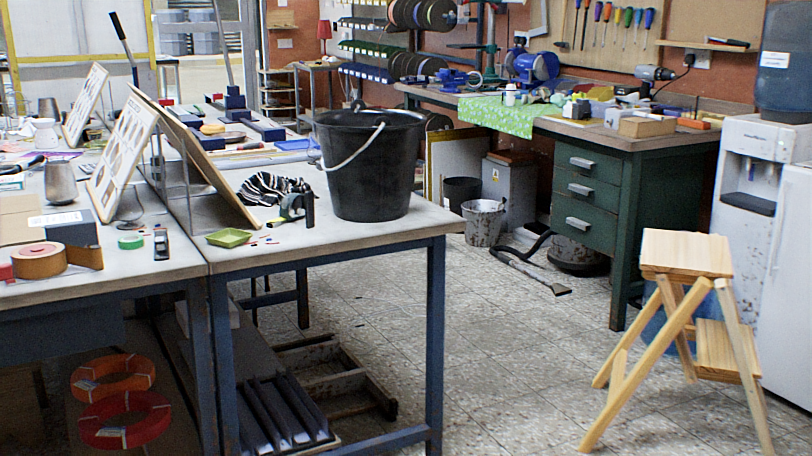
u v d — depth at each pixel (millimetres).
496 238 4243
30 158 2689
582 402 2669
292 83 7420
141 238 1811
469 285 3695
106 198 2062
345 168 1931
